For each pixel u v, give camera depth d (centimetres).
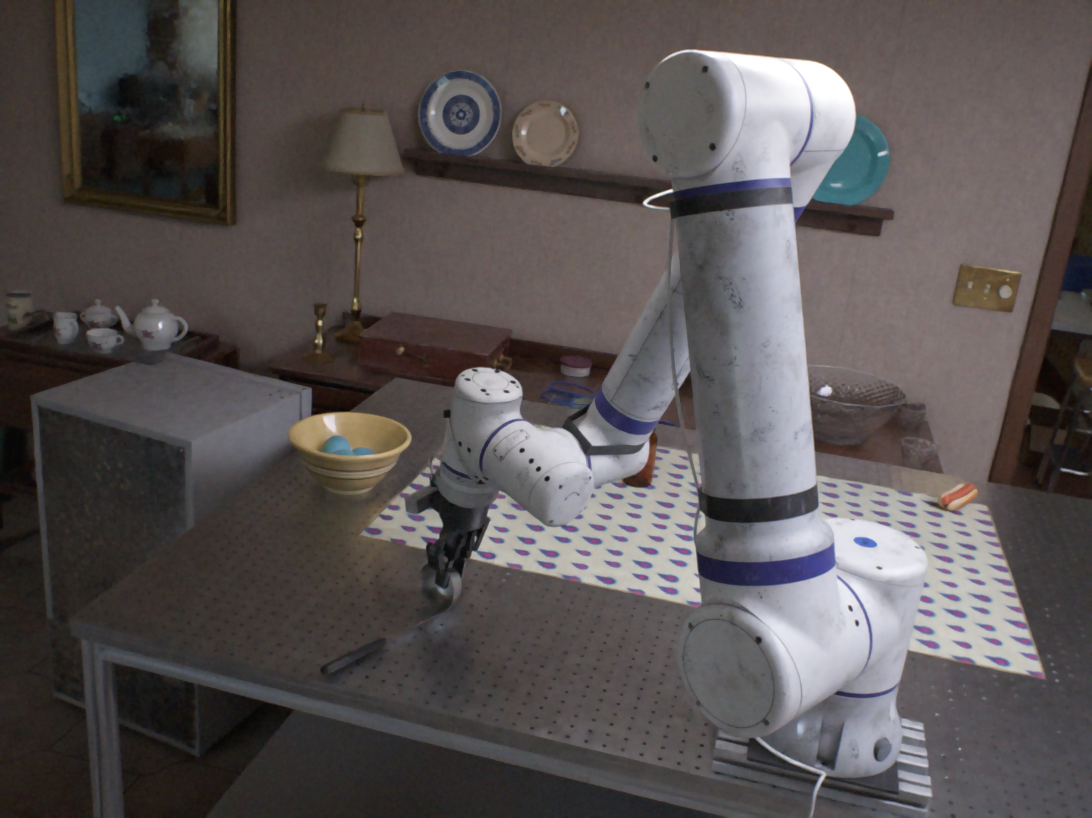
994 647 175.2
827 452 271.0
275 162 329.1
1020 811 136.5
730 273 112.3
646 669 160.0
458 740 148.1
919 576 127.5
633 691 154.3
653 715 149.2
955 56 274.5
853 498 229.5
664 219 305.7
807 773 133.5
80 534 252.9
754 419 114.0
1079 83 269.4
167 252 347.9
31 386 313.4
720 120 107.4
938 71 276.6
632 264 312.0
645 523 208.0
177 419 241.3
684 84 109.9
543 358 323.6
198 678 156.0
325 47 314.1
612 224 309.8
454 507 159.8
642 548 197.6
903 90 280.0
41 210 354.6
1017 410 296.8
